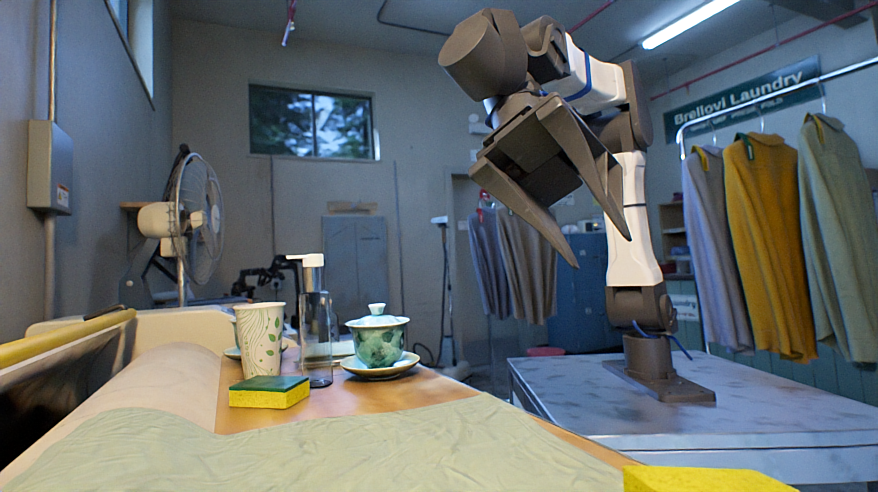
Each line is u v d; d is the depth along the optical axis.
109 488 0.235
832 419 0.439
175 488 0.264
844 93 3.671
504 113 0.389
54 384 0.561
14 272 0.830
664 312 0.571
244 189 3.489
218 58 3.520
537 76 0.434
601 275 4.332
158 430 0.335
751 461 0.420
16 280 0.837
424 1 3.408
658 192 5.286
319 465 0.322
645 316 0.577
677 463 0.427
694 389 0.534
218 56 3.522
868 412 0.450
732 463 0.421
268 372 0.612
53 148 0.920
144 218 1.075
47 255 0.935
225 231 3.397
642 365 0.595
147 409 0.373
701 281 1.455
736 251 1.335
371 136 4.123
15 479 0.242
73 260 1.146
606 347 4.277
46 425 0.561
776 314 1.274
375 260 3.809
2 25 0.806
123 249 1.694
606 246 4.404
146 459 0.282
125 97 1.782
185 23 3.448
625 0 3.547
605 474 0.282
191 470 0.300
